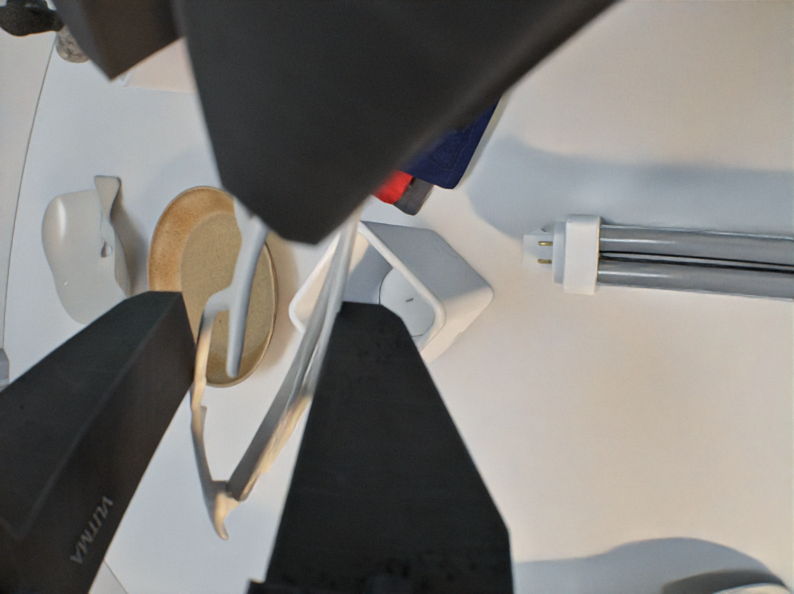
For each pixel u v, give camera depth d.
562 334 0.241
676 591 0.224
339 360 0.098
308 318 0.234
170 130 0.373
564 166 0.228
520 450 0.261
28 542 0.061
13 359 0.678
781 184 0.177
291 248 0.322
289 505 0.070
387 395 0.090
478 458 0.275
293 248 0.321
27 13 0.260
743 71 0.177
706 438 0.210
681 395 0.214
